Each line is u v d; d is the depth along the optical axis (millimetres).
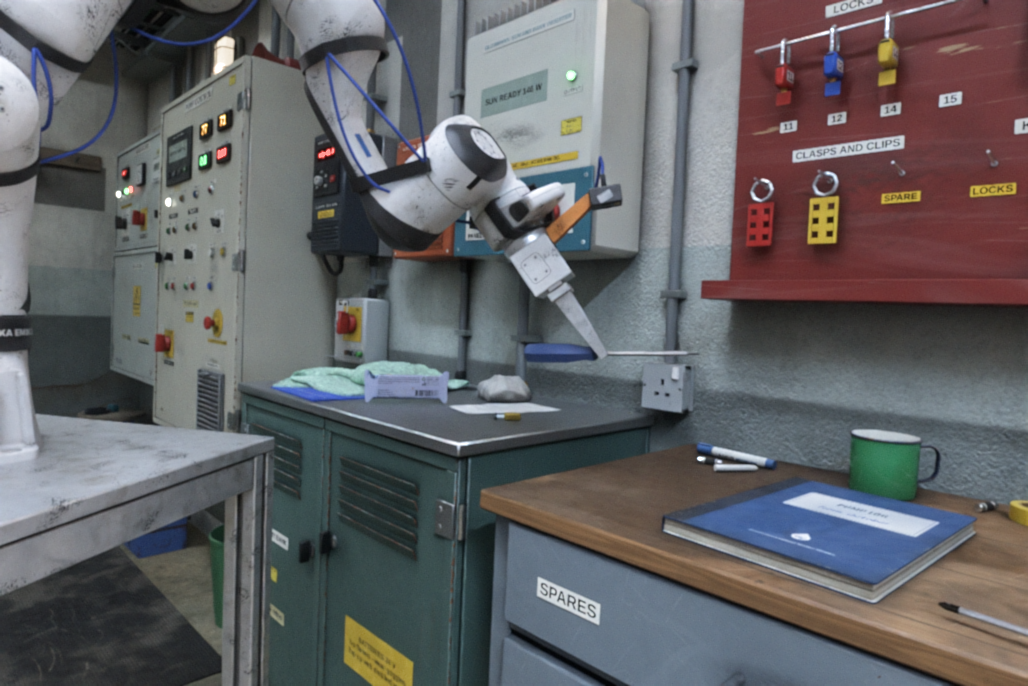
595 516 716
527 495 787
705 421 1153
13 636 1964
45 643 1935
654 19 1234
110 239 3561
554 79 1203
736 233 1098
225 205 1947
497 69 1315
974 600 530
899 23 920
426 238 814
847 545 601
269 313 1938
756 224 1050
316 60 754
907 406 924
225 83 1957
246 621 757
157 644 1969
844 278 973
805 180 1016
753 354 1090
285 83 1930
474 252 1355
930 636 464
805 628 522
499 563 807
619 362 1288
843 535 630
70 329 3453
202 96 2098
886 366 944
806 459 1026
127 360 3030
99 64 3472
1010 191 826
